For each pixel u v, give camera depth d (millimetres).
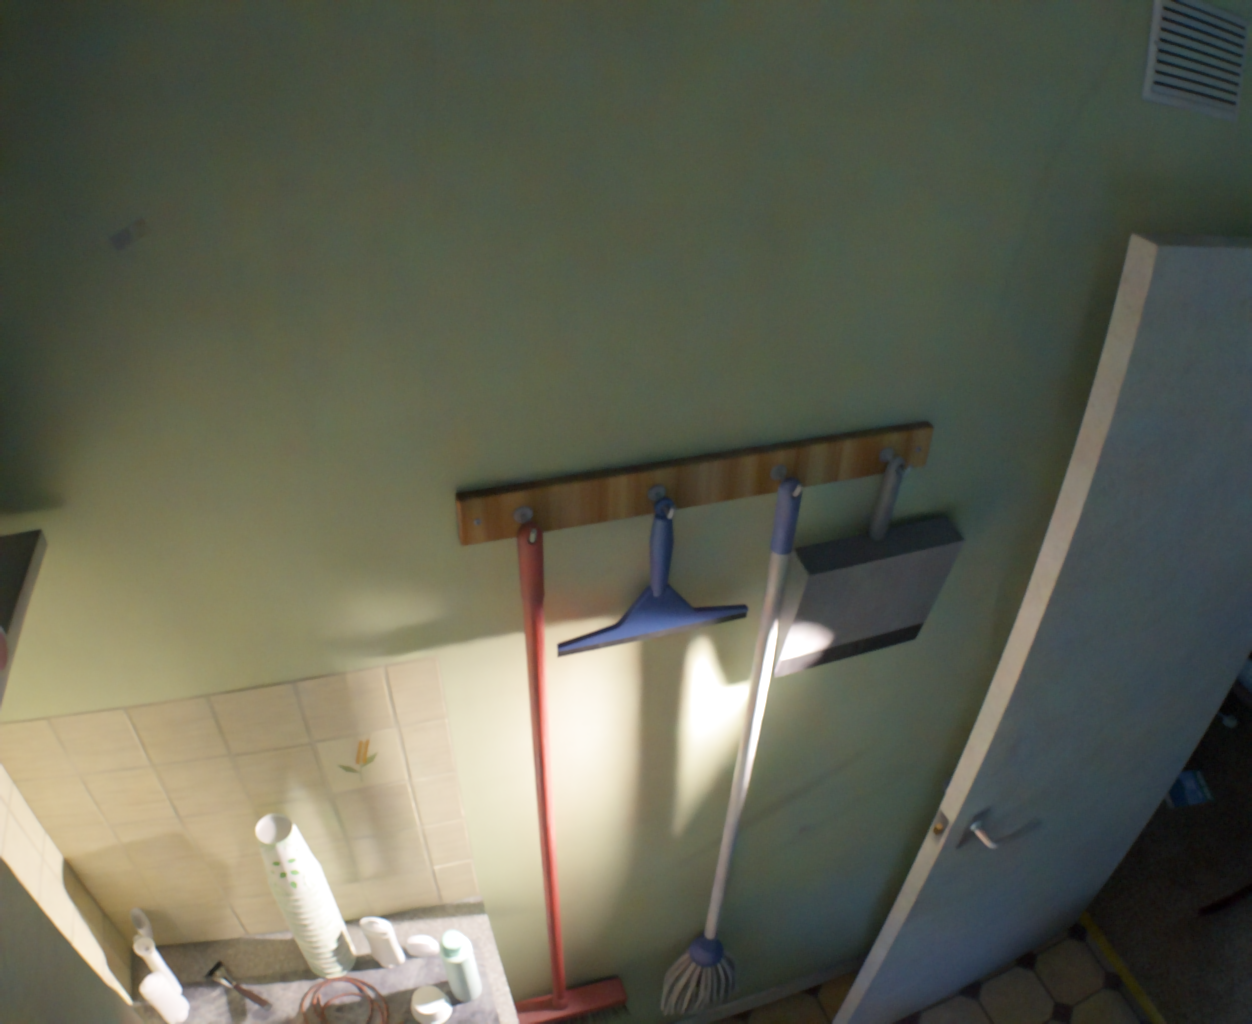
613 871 1413
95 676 881
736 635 1187
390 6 646
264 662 952
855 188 883
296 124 672
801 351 972
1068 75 885
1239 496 1148
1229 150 1029
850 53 798
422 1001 1126
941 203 927
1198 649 1382
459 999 1161
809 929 1827
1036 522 1292
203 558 857
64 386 710
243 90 640
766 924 1732
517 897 1369
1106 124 939
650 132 782
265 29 619
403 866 1230
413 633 1001
